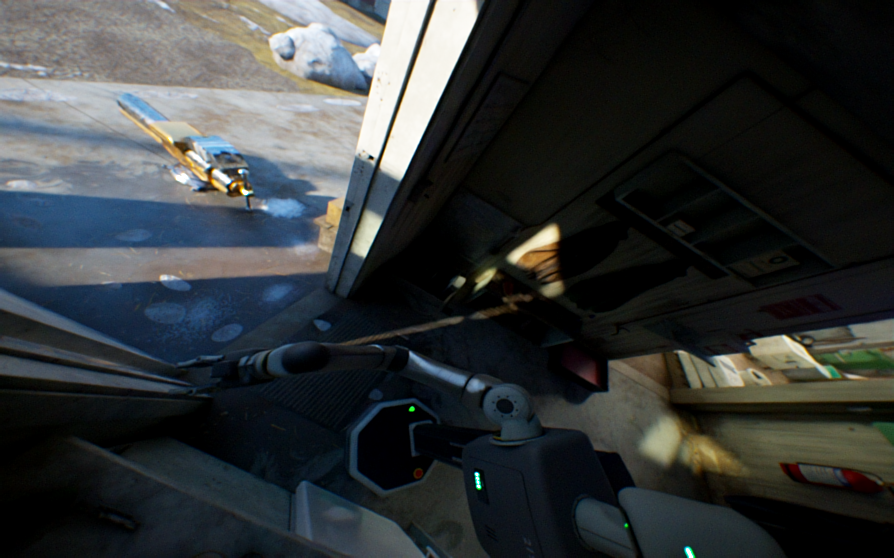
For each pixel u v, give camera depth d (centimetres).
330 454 130.6
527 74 104.3
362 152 86.9
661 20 95.4
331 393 147.3
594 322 233.3
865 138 98.4
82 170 165.4
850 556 158.9
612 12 98.1
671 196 135.4
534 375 223.0
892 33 57.9
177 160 201.9
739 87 100.4
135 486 50.4
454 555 127.0
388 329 189.4
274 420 129.4
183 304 143.5
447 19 54.0
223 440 117.3
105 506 47.6
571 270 195.5
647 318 203.4
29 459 47.3
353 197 105.0
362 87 471.1
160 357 125.6
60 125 178.0
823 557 165.0
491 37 59.4
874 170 102.1
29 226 135.2
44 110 179.8
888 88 73.0
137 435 89.0
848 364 611.5
